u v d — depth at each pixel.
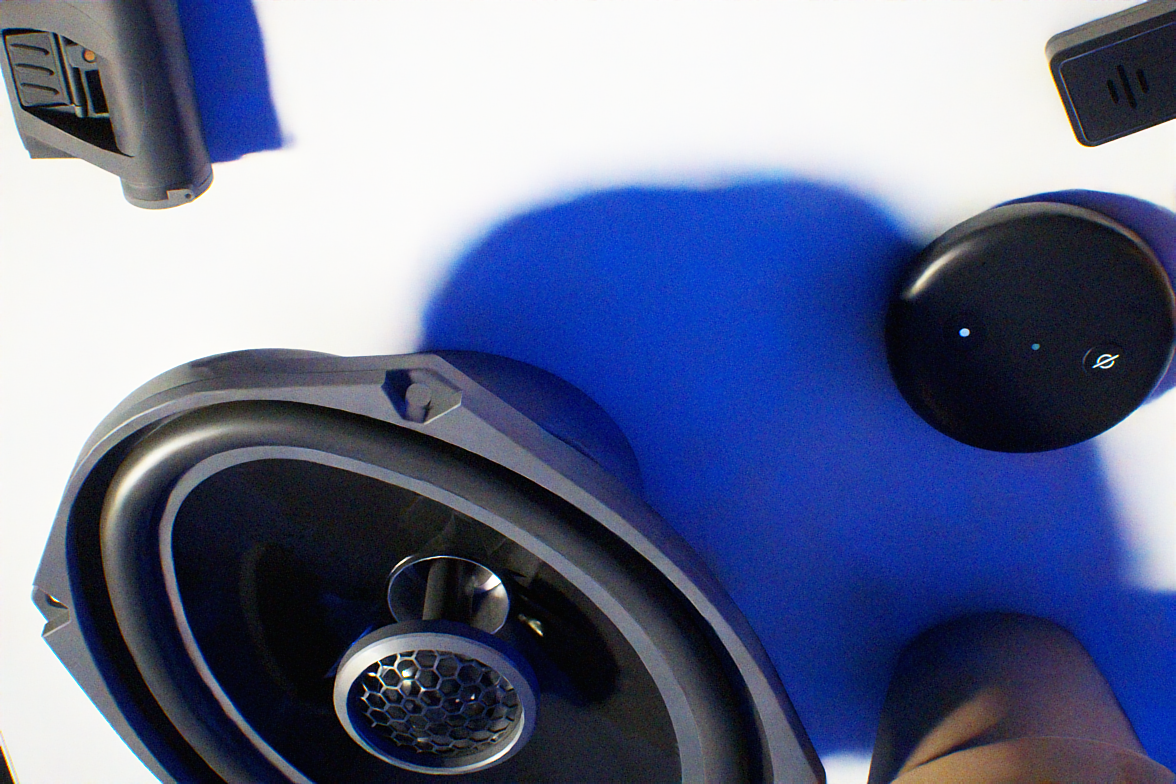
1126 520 0.611
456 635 0.530
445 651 0.539
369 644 0.533
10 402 0.597
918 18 0.512
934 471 0.601
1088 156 0.534
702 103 0.529
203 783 0.575
